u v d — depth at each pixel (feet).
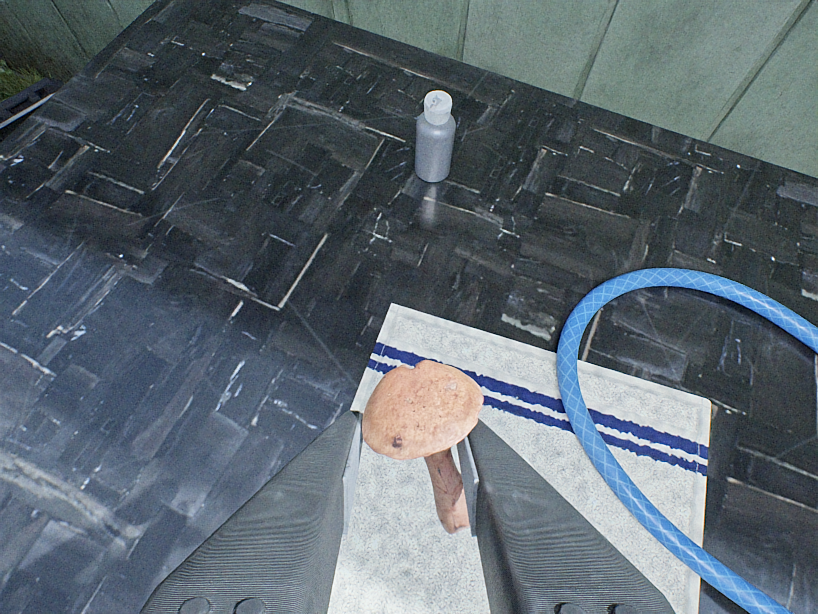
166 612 0.260
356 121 1.919
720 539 1.313
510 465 0.427
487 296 1.606
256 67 2.034
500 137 1.899
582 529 0.338
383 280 1.623
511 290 1.617
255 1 2.211
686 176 1.836
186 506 1.320
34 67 4.990
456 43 2.723
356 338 1.534
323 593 0.313
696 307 1.604
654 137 1.915
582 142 1.897
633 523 1.312
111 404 1.432
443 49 2.786
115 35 3.983
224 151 1.841
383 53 2.086
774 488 1.371
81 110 1.913
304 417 1.427
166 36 2.101
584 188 1.802
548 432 1.409
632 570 0.300
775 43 2.100
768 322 1.587
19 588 1.233
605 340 1.549
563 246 1.694
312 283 1.613
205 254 1.651
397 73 2.036
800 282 1.652
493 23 2.536
